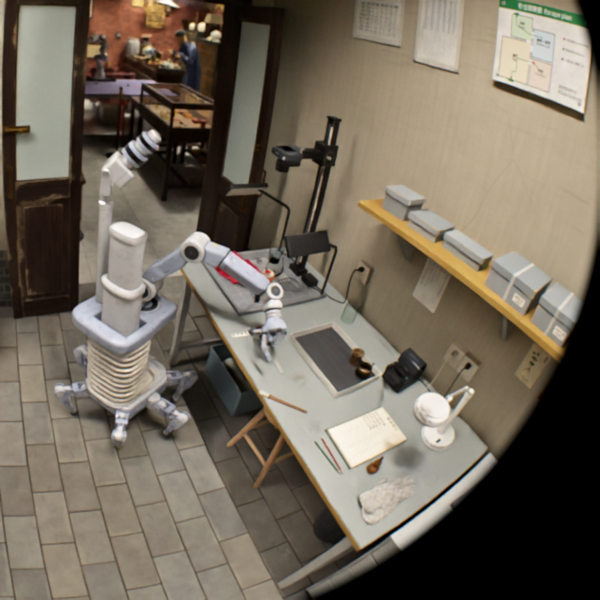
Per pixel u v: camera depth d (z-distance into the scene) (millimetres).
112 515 1383
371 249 1737
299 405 1243
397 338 1497
